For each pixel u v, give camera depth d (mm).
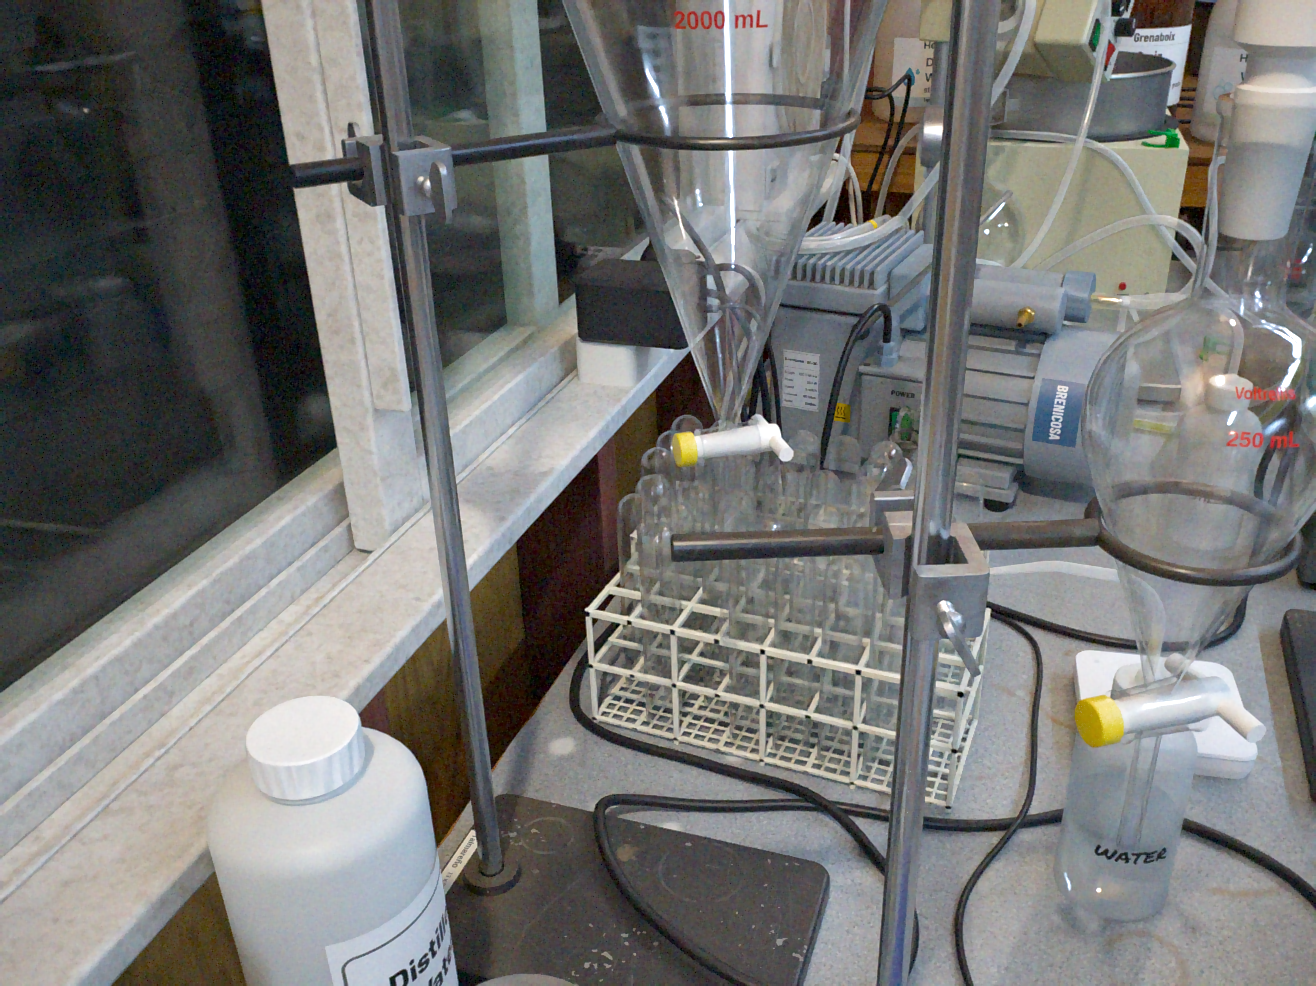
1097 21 1259
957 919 644
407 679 938
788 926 623
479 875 654
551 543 1086
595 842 681
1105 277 1455
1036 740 774
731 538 410
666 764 770
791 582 821
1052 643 879
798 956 605
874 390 1025
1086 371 985
